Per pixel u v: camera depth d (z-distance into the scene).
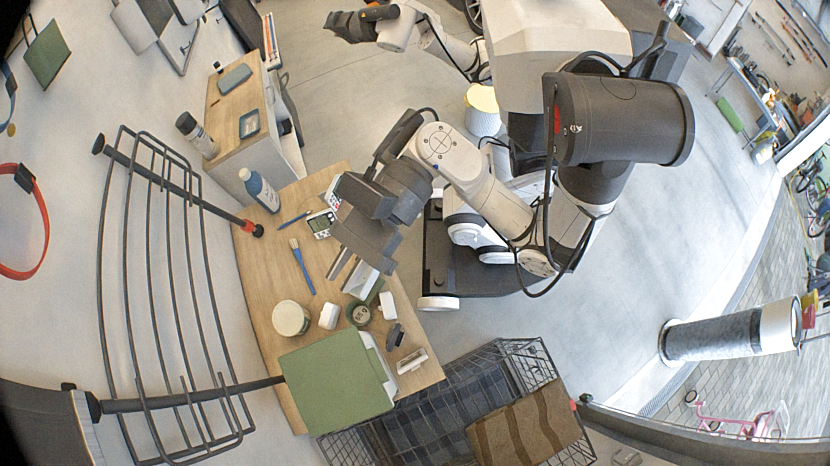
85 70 0.203
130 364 0.265
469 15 2.119
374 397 0.535
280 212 0.894
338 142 1.779
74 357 0.144
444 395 1.272
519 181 0.648
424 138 0.393
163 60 0.566
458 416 1.237
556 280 0.347
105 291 0.264
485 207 0.466
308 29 2.304
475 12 2.081
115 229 0.327
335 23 0.557
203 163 0.783
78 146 0.223
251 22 1.819
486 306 1.445
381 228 0.417
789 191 1.843
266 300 0.796
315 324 0.777
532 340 0.833
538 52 0.273
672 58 0.250
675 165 0.228
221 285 0.694
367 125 1.824
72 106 0.187
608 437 0.884
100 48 0.237
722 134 2.004
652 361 1.308
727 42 2.869
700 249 1.545
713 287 1.444
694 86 2.255
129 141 0.403
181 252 0.552
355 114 1.860
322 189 0.921
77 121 0.211
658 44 0.196
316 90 1.959
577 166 0.278
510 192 0.476
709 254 1.531
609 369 1.313
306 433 0.736
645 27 0.234
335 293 0.809
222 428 0.417
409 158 0.422
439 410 1.247
